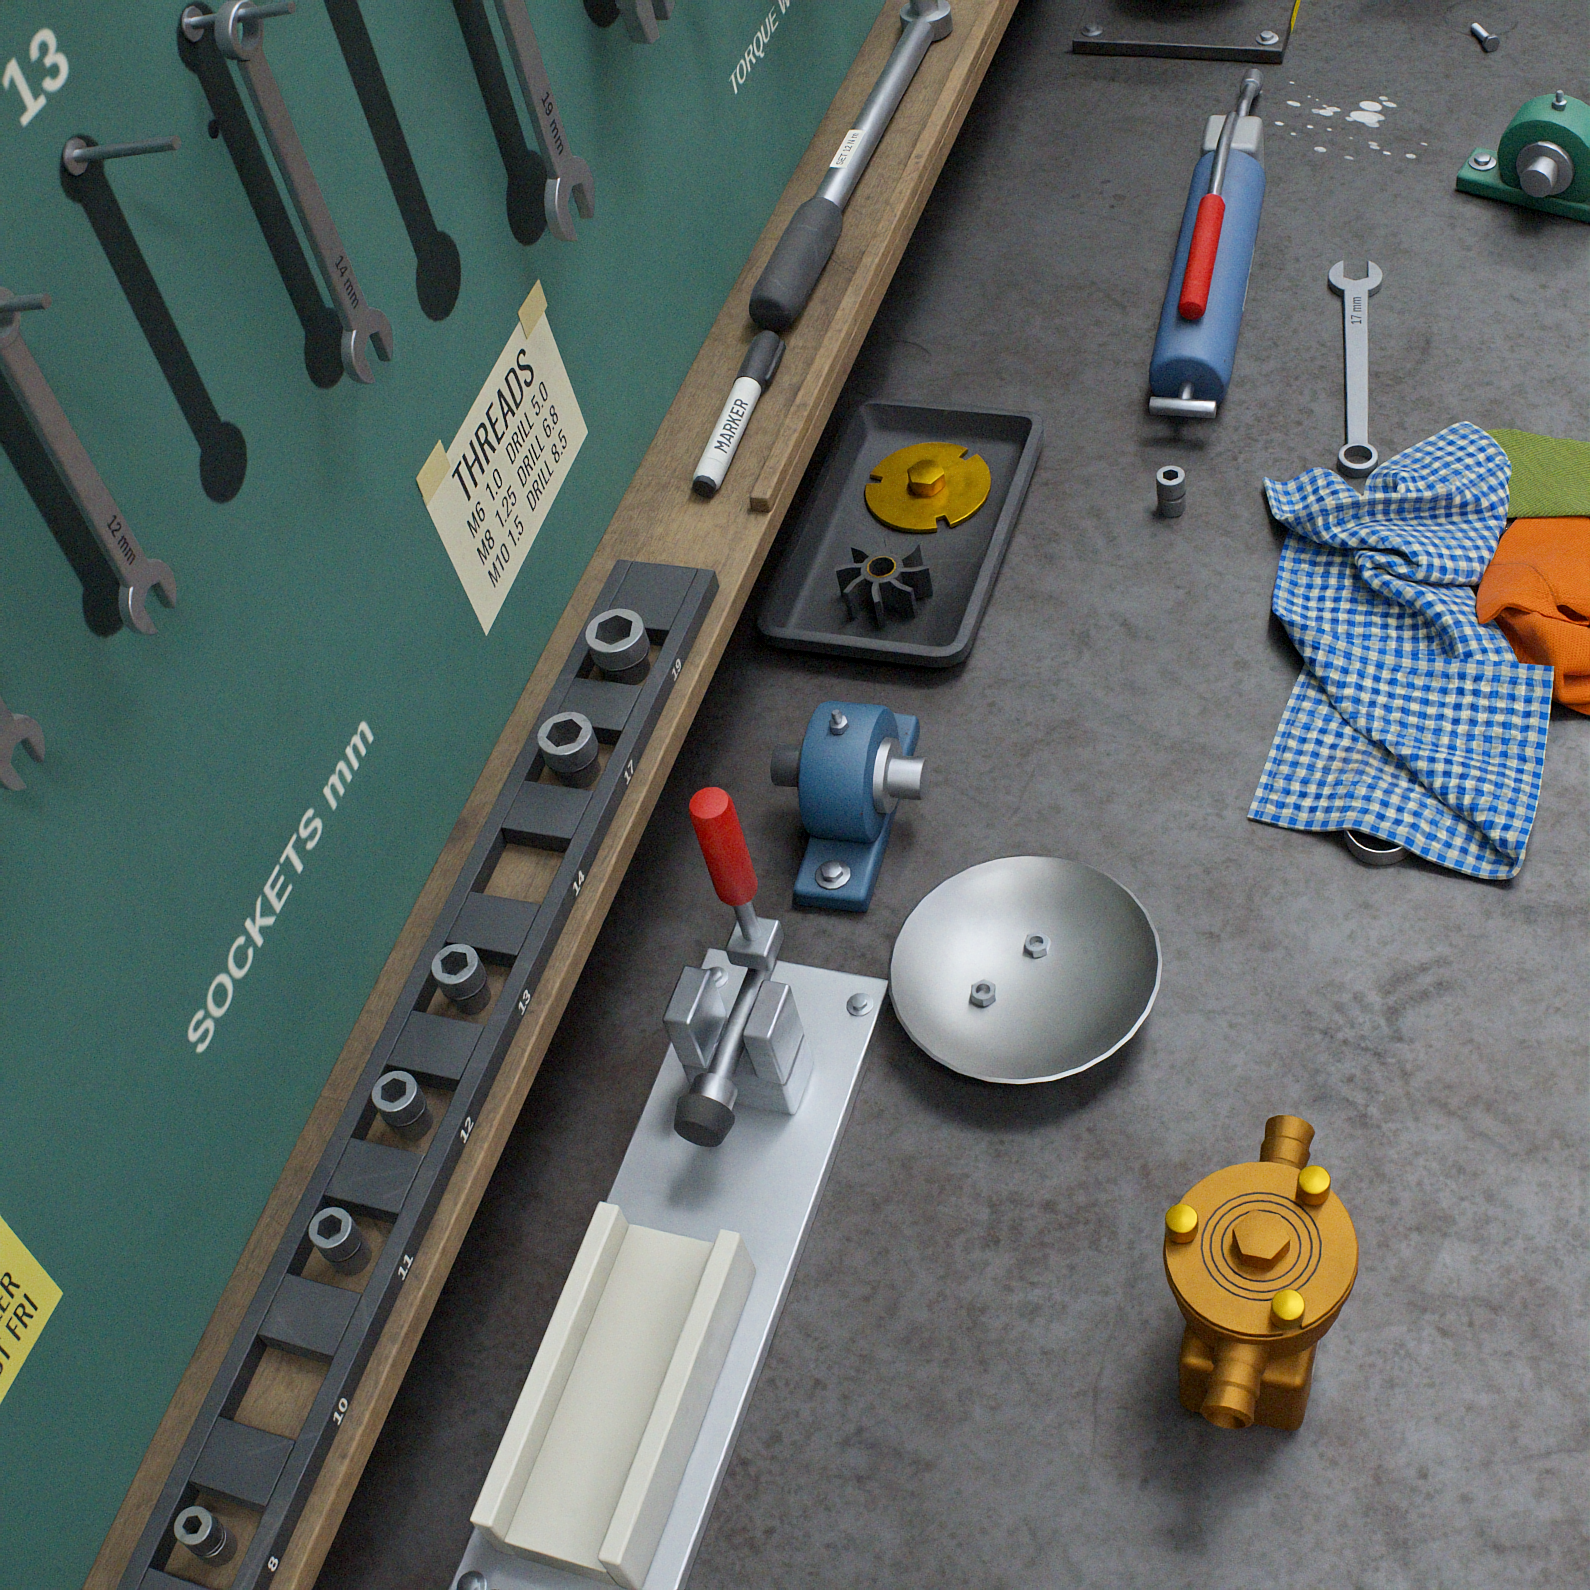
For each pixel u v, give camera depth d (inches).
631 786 42.02
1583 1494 35.75
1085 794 47.88
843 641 50.89
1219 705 48.85
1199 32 66.28
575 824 40.91
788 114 53.88
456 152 38.29
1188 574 51.68
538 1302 42.04
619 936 47.62
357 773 38.34
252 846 35.35
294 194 32.08
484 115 39.05
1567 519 50.00
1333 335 56.46
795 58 53.76
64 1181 31.47
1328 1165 40.91
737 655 52.58
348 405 36.19
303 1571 32.66
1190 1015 43.68
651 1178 42.91
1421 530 49.97
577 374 44.55
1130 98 65.37
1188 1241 35.93
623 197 45.35
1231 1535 36.56
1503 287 56.62
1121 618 51.13
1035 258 60.80
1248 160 58.88
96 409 29.70
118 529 29.12
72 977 31.07
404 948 40.40
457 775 42.06
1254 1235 35.38
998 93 66.76
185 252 31.09
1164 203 61.50
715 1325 39.14
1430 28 65.41
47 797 29.95
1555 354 54.55
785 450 46.96
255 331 33.19
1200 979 44.20
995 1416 38.84
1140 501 53.60
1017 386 57.27
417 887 41.12
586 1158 44.03
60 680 29.86
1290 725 47.92
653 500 47.37
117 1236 32.97
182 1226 34.75
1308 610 49.96
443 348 39.01
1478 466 51.78
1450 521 50.50
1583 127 56.03
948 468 55.16
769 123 52.73
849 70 57.65
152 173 29.99
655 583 44.83
